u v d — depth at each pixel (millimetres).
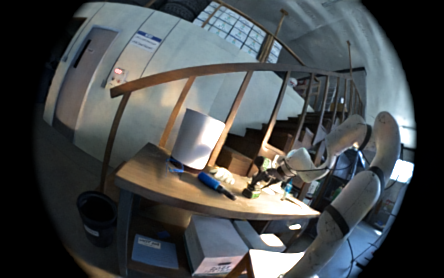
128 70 1505
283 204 742
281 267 305
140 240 606
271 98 2353
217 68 968
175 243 767
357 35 1521
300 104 2645
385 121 160
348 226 154
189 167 661
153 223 864
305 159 445
